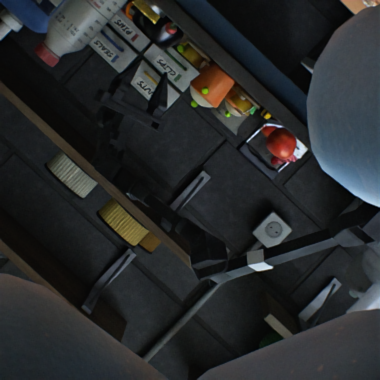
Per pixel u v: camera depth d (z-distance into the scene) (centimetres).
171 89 247.5
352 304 285.5
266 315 261.5
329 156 8.6
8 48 278.8
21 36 278.4
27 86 278.0
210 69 217.4
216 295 286.0
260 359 6.8
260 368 6.7
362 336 6.4
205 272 195.4
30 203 283.9
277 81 213.4
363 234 191.5
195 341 287.7
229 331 287.2
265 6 276.2
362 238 190.2
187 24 209.8
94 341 6.3
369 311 6.8
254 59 212.9
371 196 8.6
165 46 233.9
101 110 222.8
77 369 6.0
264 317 261.6
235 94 228.0
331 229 186.2
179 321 284.9
